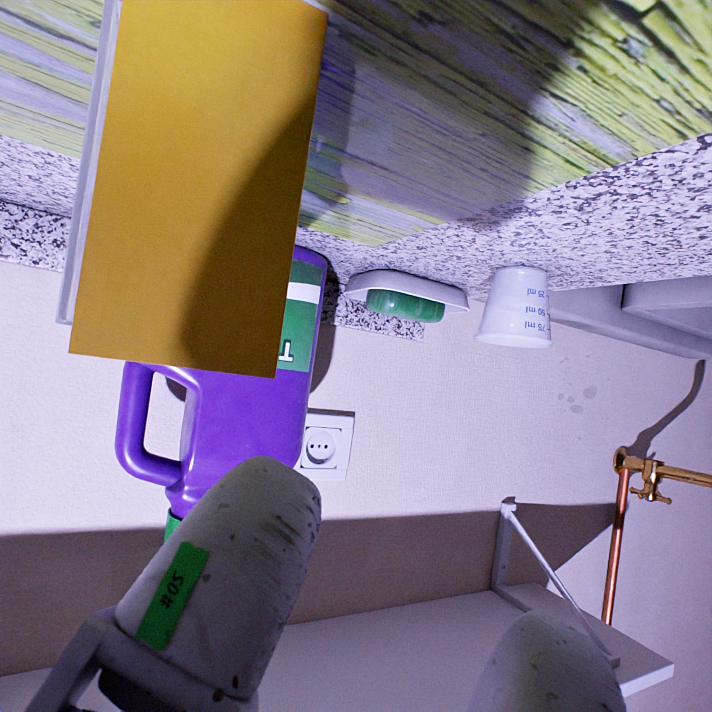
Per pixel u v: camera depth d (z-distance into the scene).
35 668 0.400
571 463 0.775
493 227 0.269
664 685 0.976
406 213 0.263
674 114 0.143
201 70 0.108
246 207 0.114
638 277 0.328
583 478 0.795
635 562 0.895
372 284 0.408
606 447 0.826
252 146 0.114
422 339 0.576
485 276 0.390
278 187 0.117
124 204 0.102
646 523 0.909
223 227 0.111
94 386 0.413
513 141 0.171
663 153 0.167
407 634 0.534
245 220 0.114
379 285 0.403
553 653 0.068
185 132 0.107
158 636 0.055
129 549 0.434
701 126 0.147
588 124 0.154
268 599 0.061
